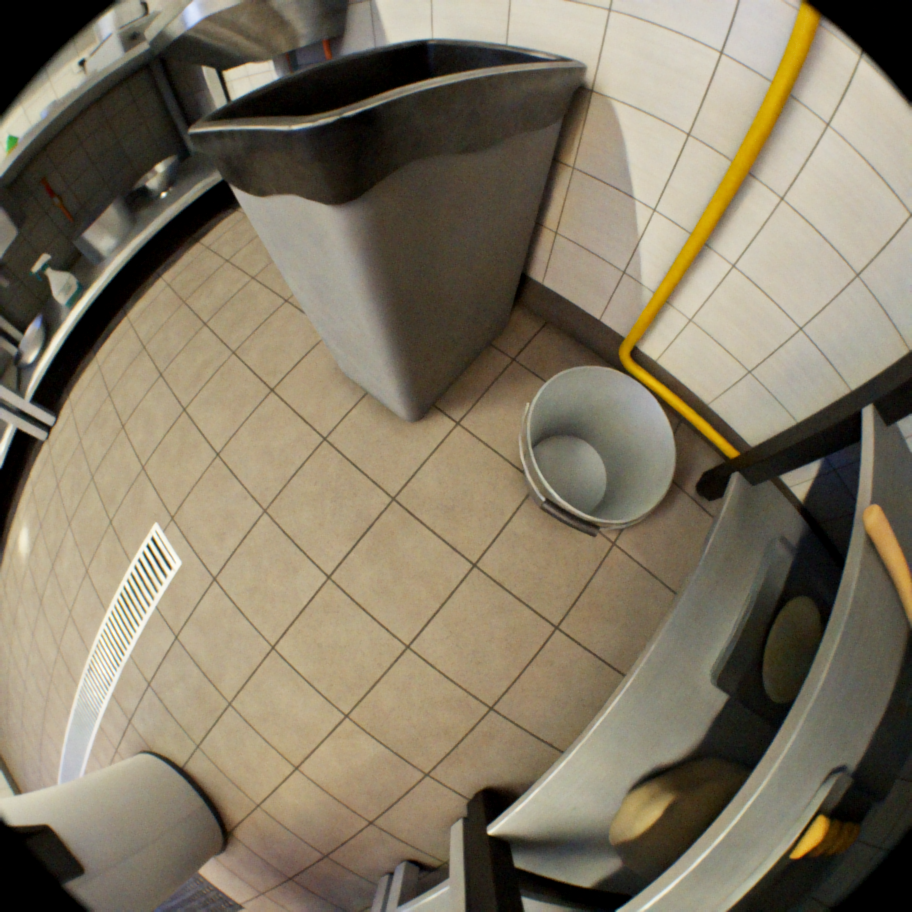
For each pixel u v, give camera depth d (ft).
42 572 1.910
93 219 1.800
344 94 0.949
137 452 2.314
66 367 2.649
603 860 1.088
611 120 1.023
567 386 1.841
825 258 0.787
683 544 2.164
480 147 0.864
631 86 0.797
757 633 1.423
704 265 1.369
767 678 1.320
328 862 1.422
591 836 1.164
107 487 2.218
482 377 2.487
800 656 1.335
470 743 1.809
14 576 1.819
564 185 1.536
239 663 1.903
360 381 2.281
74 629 1.799
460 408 2.417
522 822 1.221
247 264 2.887
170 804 1.140
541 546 2.168
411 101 0.518
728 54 0.359
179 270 2.952
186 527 2.153
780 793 0.399
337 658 1.954
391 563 2.131
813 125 0.357
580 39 0.681
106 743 1.478
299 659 1.940
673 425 2.410
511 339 2.584
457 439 2.356
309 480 2.269
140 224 2.451
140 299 2.863
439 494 2.253
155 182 2.264
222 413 2.408
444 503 2.238
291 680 1.895
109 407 2.448
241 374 2.503
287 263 1.281
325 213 0.772
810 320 1.077
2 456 1.647
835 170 0.436
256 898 1.109
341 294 1.211
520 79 0.637
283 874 1.310
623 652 1.970
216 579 2.061
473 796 1.676
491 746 1.803
